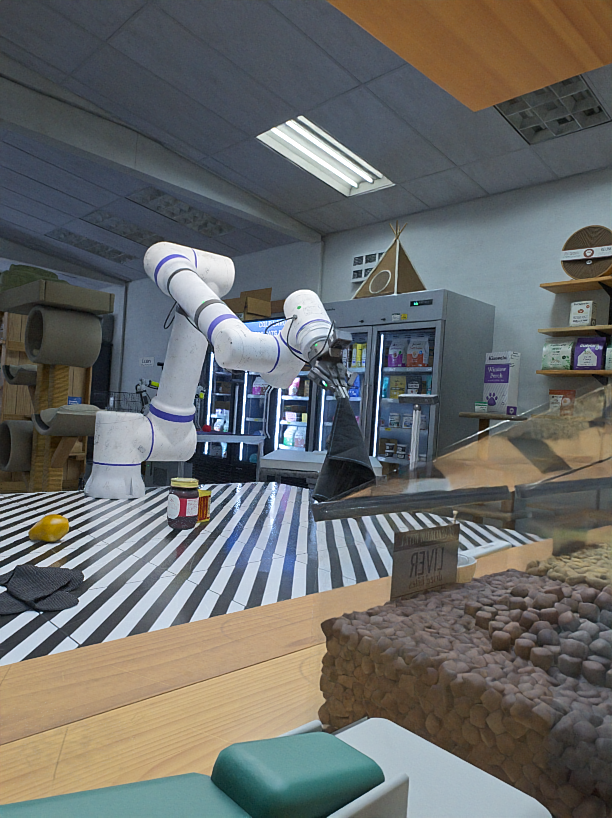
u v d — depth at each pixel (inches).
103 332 408.99
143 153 203.39
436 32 8.78
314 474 141.62
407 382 196.31
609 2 7.93
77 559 47.13
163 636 23.57
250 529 63.18
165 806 5.95
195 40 152.01
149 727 16.94
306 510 77.65
